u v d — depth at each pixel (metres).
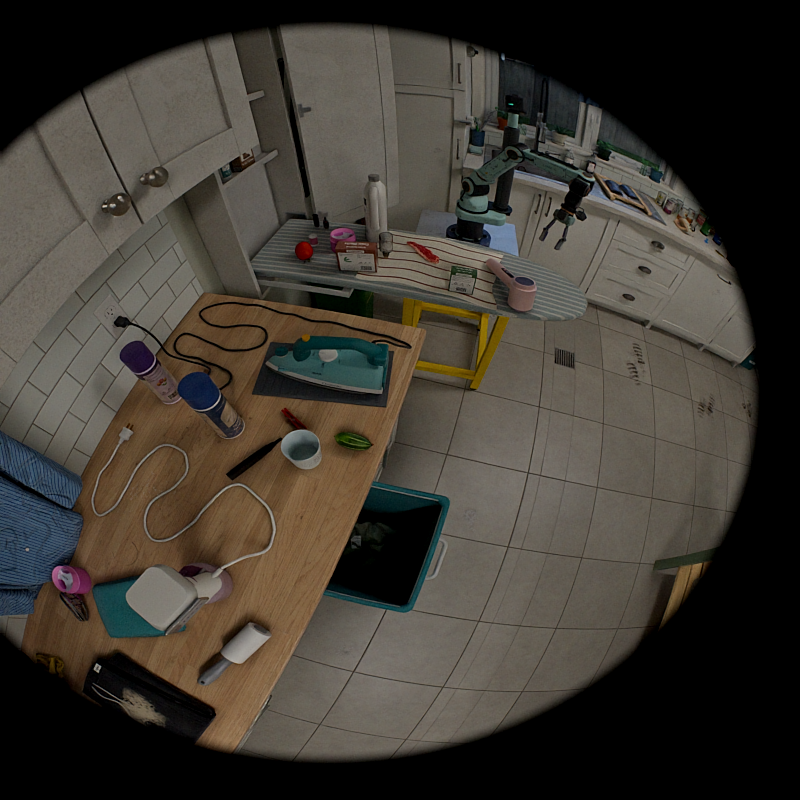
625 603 1.125
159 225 0.824
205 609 0.635
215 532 0.729
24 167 0.217
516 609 1.257
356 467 0.781
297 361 0.851
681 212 1.258
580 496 1.494
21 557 0.551
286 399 0.884
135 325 0.800
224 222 0.922
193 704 0.478
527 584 1.315
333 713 1.055
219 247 1.029
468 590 1.349
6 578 0.477
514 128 0.791
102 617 0.590
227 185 0.907
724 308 1.376
